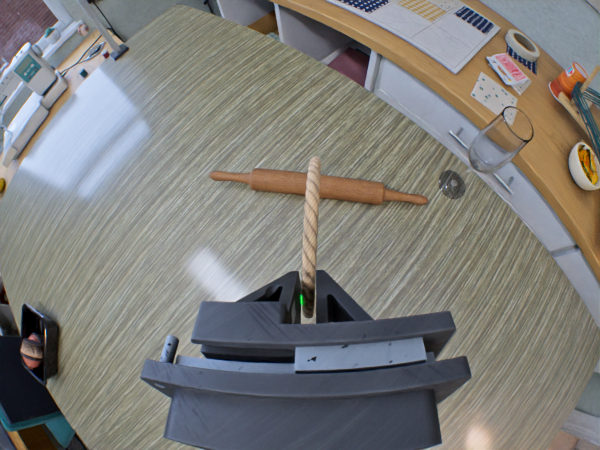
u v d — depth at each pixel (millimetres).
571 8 287
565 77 364
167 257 450
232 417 62
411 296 409
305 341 77
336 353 75
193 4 1224
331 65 957
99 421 370
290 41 781
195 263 445
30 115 651
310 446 55
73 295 443
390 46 465
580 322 352
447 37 462
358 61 957
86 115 565
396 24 475
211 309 89
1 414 309
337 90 513
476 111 418
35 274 461
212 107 523
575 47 372
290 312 99
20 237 492
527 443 297
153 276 443
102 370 401
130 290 439
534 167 384
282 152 484
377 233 438
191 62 568
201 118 517
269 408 64
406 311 404
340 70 948
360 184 420
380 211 447
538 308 378
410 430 54
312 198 126
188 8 650
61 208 498
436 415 57
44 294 447
